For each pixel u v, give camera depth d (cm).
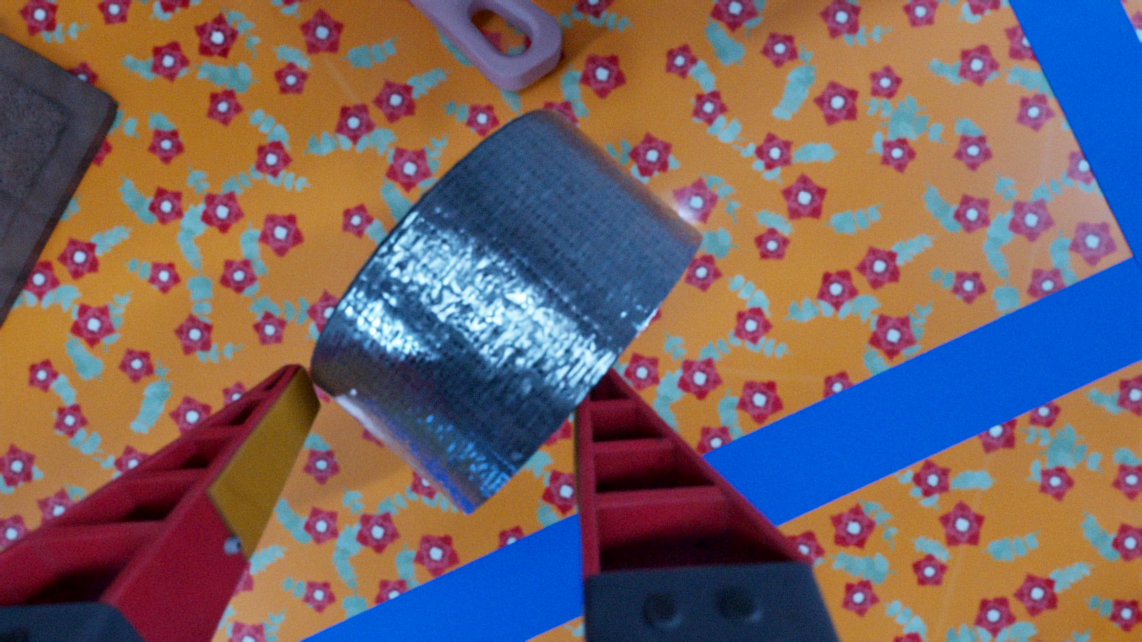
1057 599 20.2
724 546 9.5
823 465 20.3
